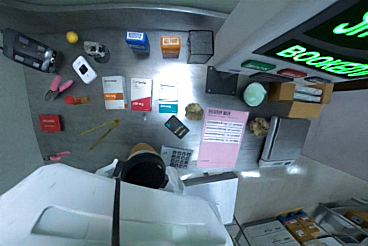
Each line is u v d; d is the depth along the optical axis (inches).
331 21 2.04
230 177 19.78
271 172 64.24
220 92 15.46
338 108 35.05
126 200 3.26
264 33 3.12
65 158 16.26
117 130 15.89
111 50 13.18
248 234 67.16
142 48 11.87
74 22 10.48
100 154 16.59
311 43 2.89
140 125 16.00
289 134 16.17
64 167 3.00
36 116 14.13
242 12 3.86
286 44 3.26
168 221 3.32
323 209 87.30
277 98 14.77
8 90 12.30
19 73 13.30
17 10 8.44
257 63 5.08
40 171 2.40
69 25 10.84
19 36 9.00
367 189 86.20
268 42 3.43
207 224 3.95
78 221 2.09
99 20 10.78
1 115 11.80
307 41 2.85
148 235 2.67
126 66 13.87
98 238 2.02
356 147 30.42
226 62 5.87
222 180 19.31
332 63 3.73
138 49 12.20
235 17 4.39
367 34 2.33
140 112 15.53
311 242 57.58
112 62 13.57
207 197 19.95
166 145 17.12
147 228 2.85
